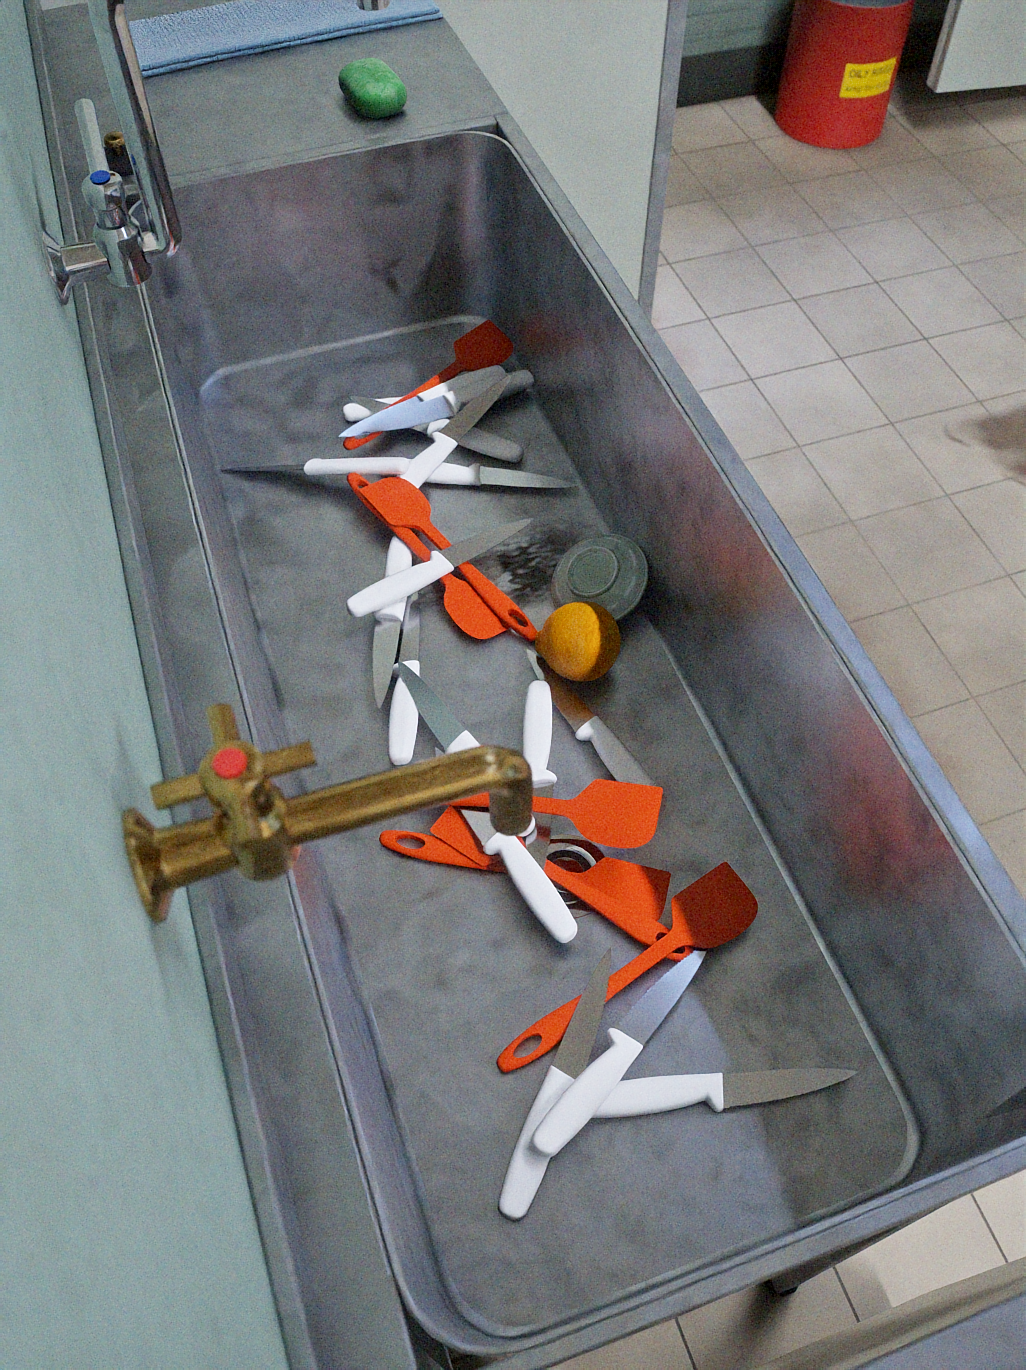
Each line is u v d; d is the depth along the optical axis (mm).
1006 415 2147
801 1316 1281
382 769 962
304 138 1128
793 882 900
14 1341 203
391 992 851
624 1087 797
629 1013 822
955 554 1945
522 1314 727
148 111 708
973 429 2124
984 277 2397
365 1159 577
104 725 495
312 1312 507
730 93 2805
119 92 690
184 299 1167
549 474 1161
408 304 1270
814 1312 1283
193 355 1210
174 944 512
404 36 1253
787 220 2511
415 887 901
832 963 863
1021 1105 646
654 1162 781
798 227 2496
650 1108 790
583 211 1849
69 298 854
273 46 1233
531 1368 522
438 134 1133
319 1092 595
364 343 1280
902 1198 565
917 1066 780
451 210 1199
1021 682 1791
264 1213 506
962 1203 1350
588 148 1757
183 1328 324
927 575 1918
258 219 1135
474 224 1214
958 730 1740
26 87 960
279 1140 578
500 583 1079
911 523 1986
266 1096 580
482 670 1021
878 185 2596
